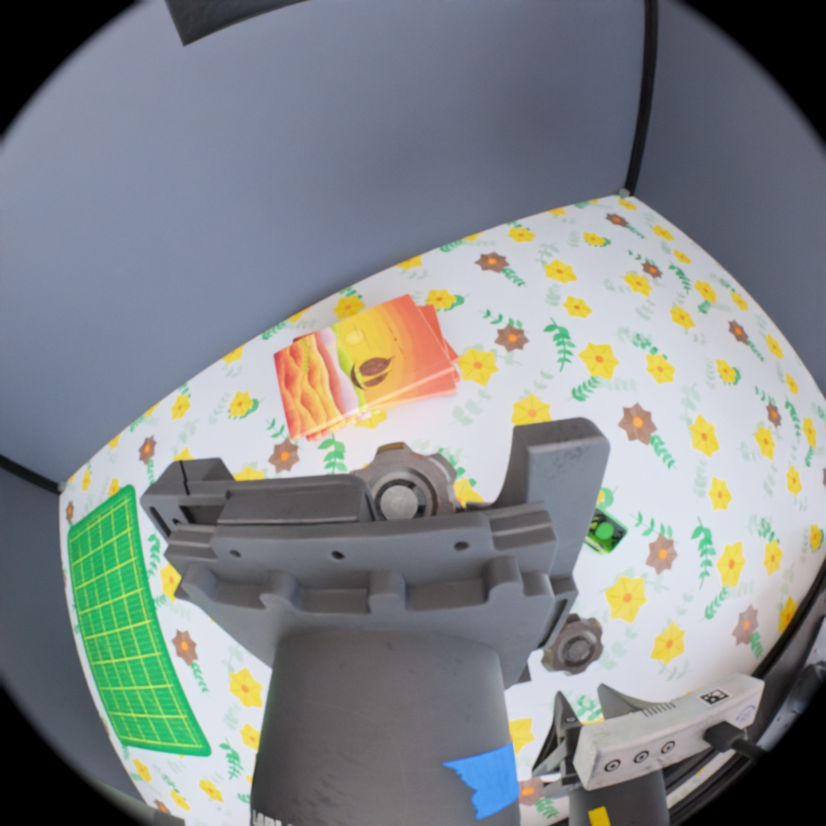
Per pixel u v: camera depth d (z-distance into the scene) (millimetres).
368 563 52
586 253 467
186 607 317
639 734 60
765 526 235
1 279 149
